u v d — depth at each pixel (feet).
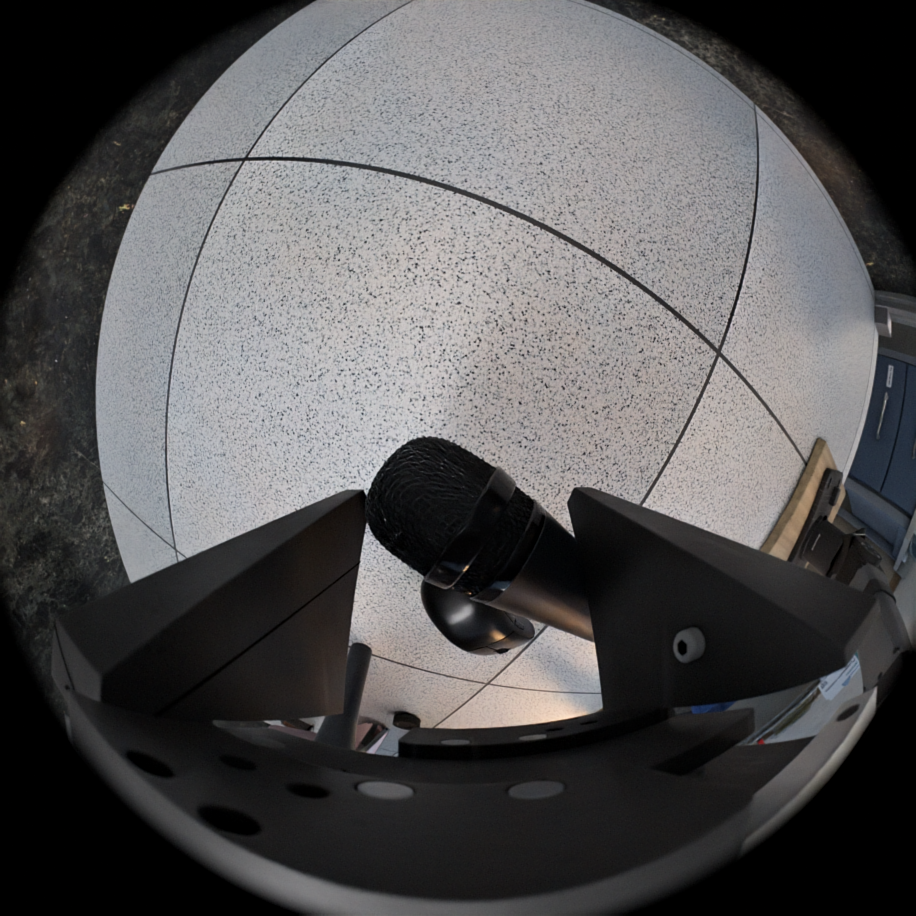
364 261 0.508
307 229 0.475
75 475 0.498
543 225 0.484
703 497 0.685
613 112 0.349
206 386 0.581
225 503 0.691
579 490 0.317
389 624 0.823
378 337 0.561
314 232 0.479
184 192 0.375
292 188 0.433
